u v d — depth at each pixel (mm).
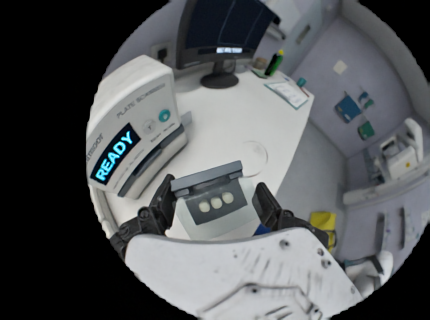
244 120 298
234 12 93
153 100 62
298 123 420
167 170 150
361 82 1143
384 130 1331
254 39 271
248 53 337
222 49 215
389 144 741
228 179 98
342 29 546
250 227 171
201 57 181
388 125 1189
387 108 1018
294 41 727
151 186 118
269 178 243
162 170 144
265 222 81
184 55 130
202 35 115
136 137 60
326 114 2104
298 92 654
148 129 74
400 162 383
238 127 277
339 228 1283
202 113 248
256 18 156
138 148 69
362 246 653
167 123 105
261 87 456
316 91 1872
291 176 1395
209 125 241
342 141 2285
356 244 782
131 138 53
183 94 248
